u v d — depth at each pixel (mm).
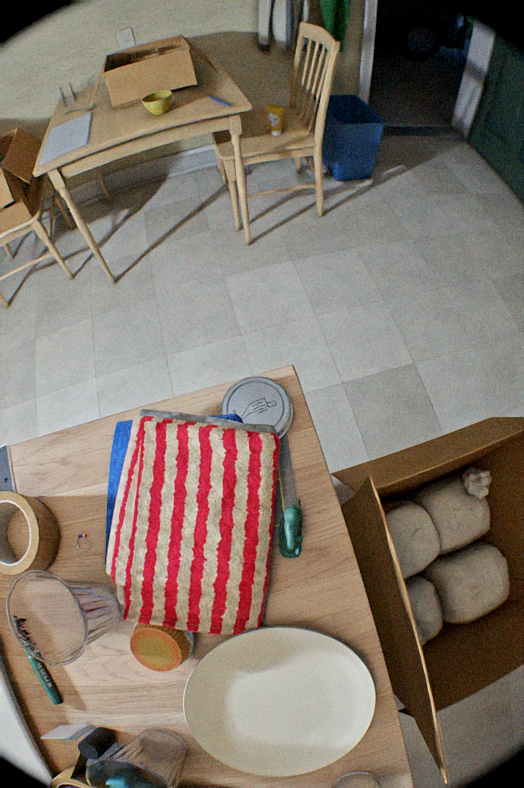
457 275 1612
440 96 2369
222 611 352
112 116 1067
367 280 1616
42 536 381
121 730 327
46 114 1325
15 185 1152
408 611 366
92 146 989
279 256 1686
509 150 1686
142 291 1664
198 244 1743
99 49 1102
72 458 458
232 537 368
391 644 586
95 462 455
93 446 462
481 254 1658
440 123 2155
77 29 948
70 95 1244
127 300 1653
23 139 1189
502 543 910
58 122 1121
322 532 412
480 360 1454
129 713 337
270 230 1749
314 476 435
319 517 419
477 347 1475
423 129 2102
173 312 1610
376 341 1507
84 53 1091
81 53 1085
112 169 1814
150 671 360
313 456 444
